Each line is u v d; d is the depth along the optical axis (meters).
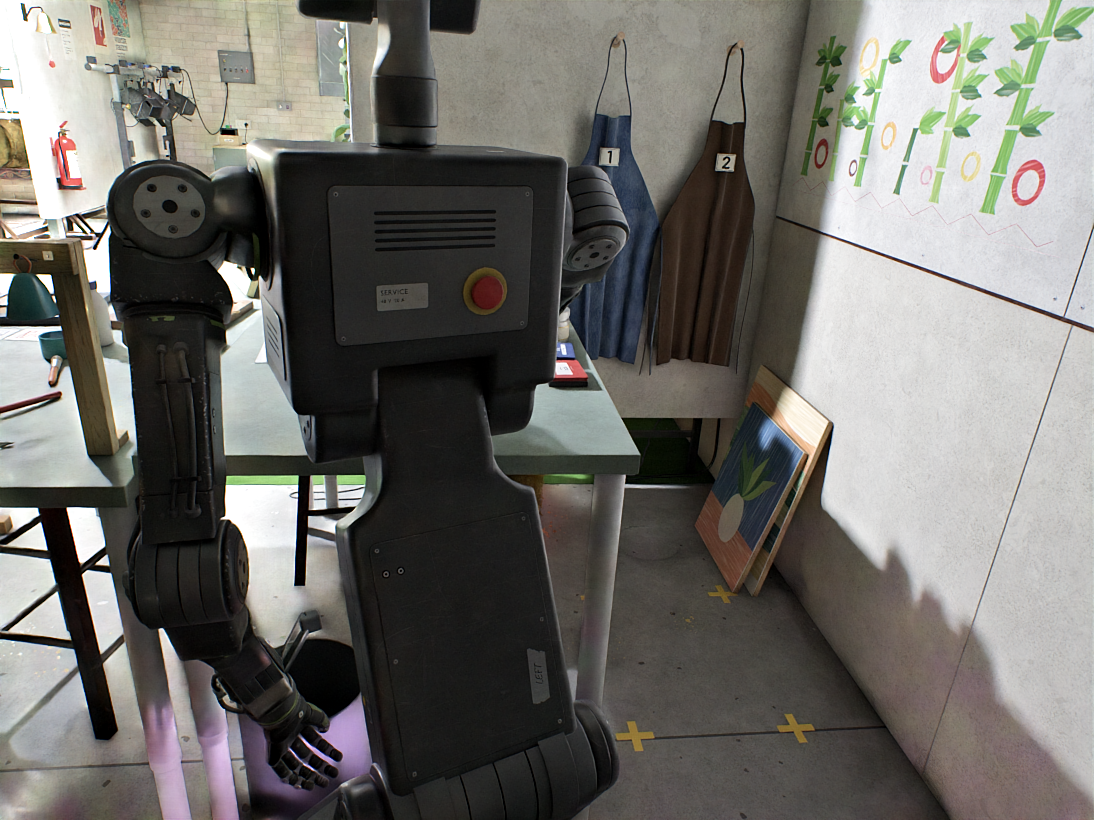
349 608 0.781
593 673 1.344
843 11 2.038
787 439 2.241
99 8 6.630
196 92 7.815
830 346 2.114
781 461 2.241
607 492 1.202
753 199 2.414
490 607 0.782
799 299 2.305
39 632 1.986
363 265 0.674
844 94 2.031
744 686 1.938
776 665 2.020
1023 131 1.391
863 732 1.813
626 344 2.545
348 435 0.742
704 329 2.545
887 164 1.828
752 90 2.322
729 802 1.608
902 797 1.643
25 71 5.526
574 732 0.808
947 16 1.608
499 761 0.767
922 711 1.693
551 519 2.672
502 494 0.805
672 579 2.367
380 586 0.735
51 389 1.396
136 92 6.328
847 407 2.021
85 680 1.630
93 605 2.100
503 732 0.771
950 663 1.599
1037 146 1.358
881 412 1.861
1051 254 1.325
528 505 0.817
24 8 5.465
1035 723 1.365
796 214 2.312
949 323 1.607
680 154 2.373
